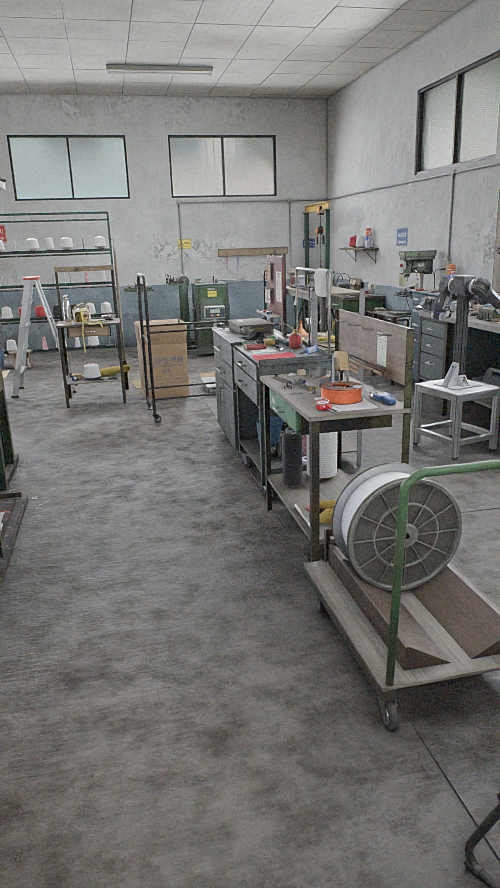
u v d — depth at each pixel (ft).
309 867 5.325
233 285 32.952
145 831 5.700
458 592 7.786
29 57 23.058
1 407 14.640
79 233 30.677
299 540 11.129
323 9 19.206
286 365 12.046
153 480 14.175
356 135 28.297
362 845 5.503
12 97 28.485
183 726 6.927
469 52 19.350
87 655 8.182
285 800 5.971
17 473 14.888
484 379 18.065
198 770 6.343
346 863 5.349
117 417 19.459
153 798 6.038
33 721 7.069
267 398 11.762
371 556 7.960
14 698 7.440
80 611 9.175
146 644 8.370
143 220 31.126
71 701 7.362
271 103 30.852
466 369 18.334
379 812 5.815
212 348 29.116
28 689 7.585
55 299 31.297
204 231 31.882
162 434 17.576
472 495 12.810
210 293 28.379
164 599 9.416
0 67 24.221
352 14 19.690
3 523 12.199
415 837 5.561
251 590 9.585
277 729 6.843
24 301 21.733
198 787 6.144
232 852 5.478
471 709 7.040
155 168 30.575
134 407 20.591
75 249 28.789
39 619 9.009
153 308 32.421
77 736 6.833
